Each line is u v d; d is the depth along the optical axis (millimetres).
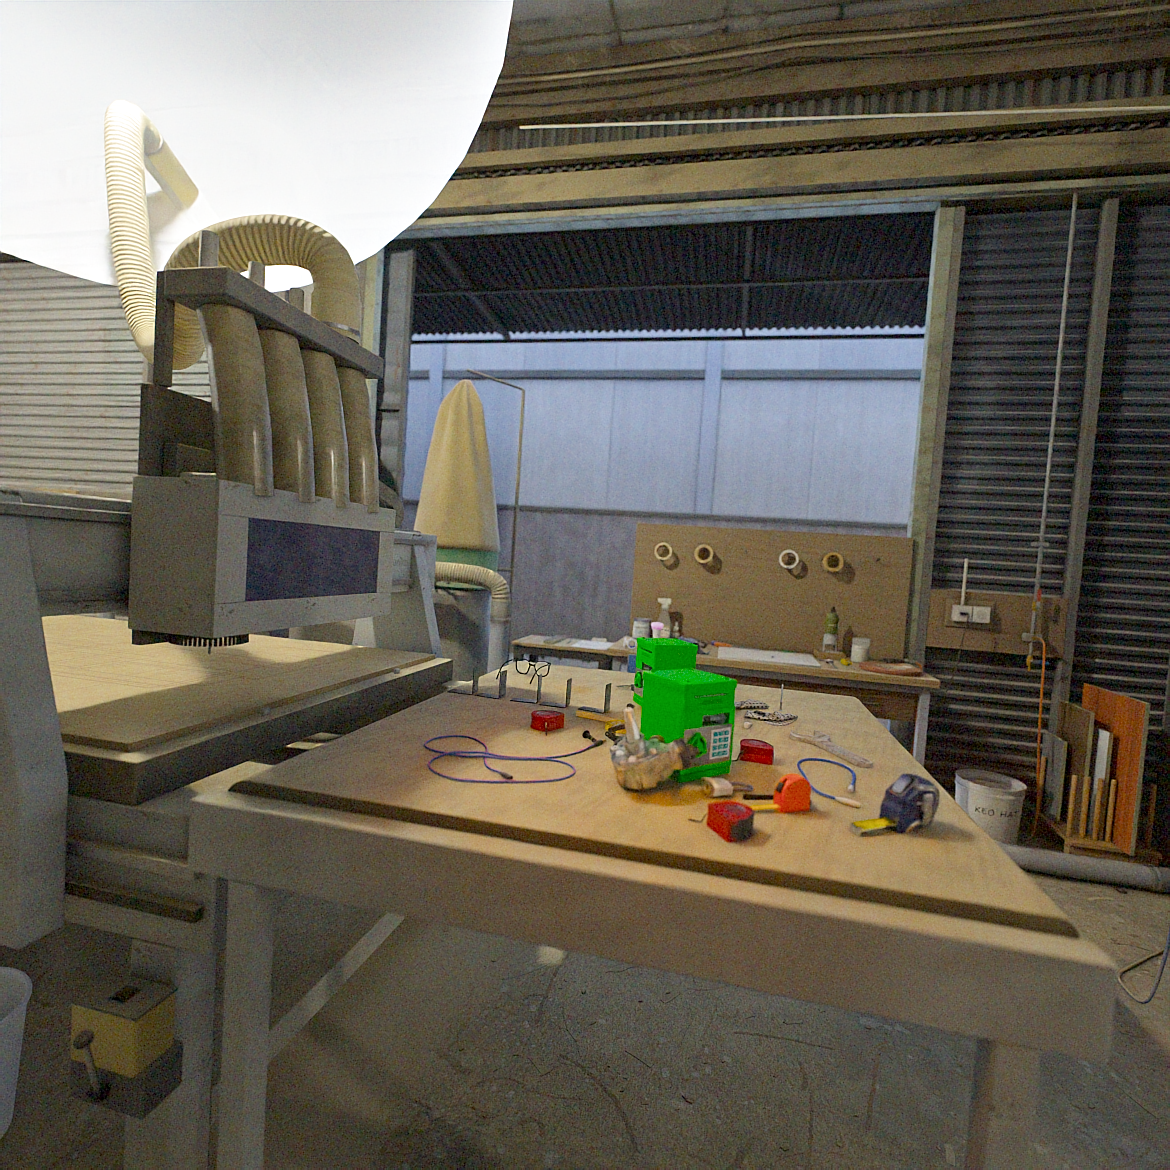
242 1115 990
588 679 2111
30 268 4905
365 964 1922
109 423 4759
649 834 938
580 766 1224
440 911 903
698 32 3459
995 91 3237
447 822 963
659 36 3503
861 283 4968
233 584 1281
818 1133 1446
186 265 1597
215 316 1304
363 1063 1555
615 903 845
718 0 3257
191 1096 1185
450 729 1416
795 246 4574
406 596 2499
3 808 1045
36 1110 1374
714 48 3434
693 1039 1708
